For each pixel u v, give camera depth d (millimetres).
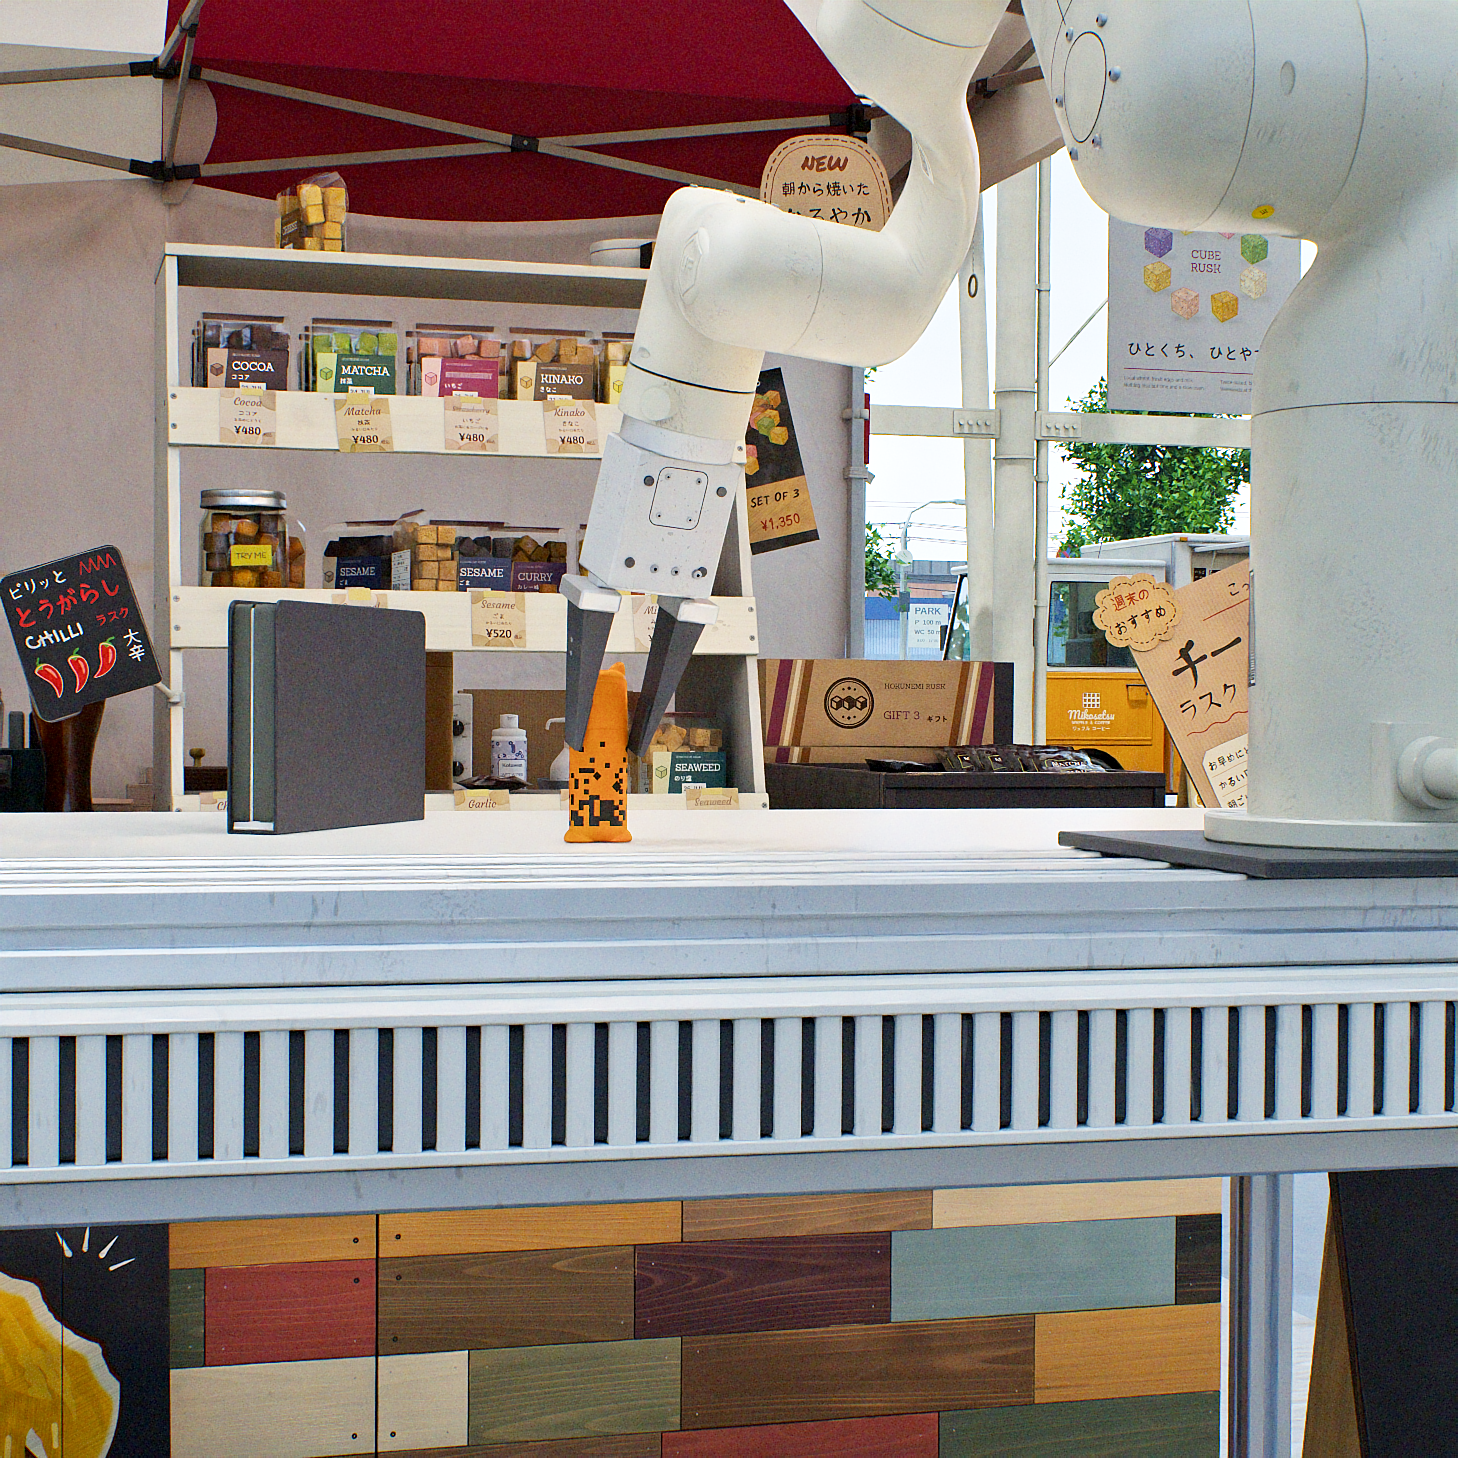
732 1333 2341
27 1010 716
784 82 5488
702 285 1332
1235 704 2587
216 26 5114
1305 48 859
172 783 2449
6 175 5160
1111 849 935
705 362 1416
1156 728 17900
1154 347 4054
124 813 1851
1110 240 4031
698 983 770
